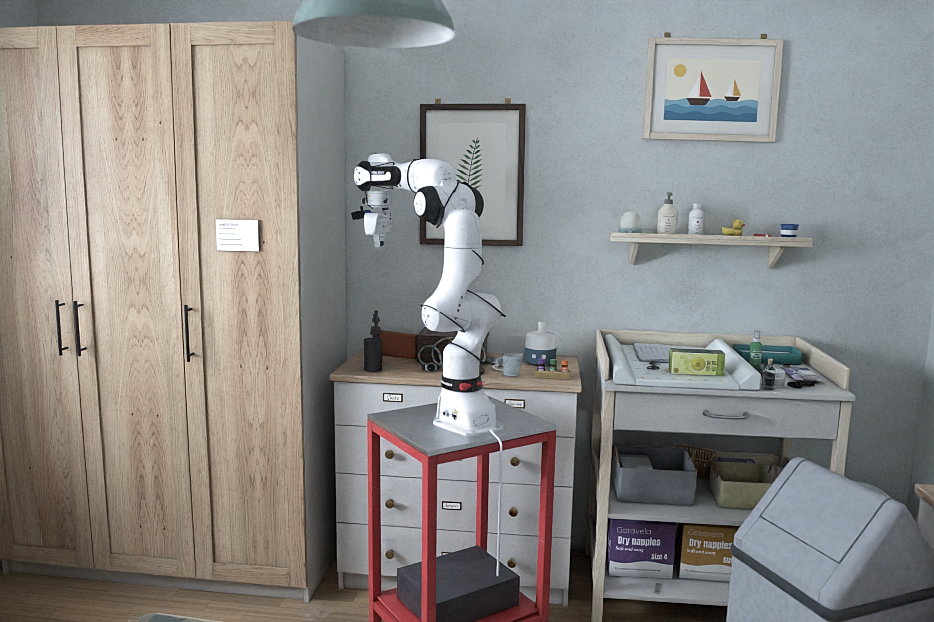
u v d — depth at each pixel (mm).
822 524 1755
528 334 2871
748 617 1880
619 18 2833
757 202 2887
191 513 2720
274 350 2586
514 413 2344
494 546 2727
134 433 2701
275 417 2627
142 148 2520
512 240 3000
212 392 2639
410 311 3117
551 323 3058
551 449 2241
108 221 2578
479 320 2193
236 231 2521
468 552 2490
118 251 2592
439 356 2820
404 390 2667
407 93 2971
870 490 1730
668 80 2839
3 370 2722
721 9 2786
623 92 2876
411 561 2775
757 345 2679
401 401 2673
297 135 2461
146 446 2704
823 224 2872
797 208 2873
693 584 2656
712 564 2661
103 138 2530
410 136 2997
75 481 2754
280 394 2610
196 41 2431
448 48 2924
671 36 2822
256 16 2988
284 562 2718
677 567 2749
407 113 2984
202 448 2671
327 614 2677
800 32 2767
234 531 2720
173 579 2821
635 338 2988
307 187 2578
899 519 1642
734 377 2471
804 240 2727
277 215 2497
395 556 2779
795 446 3026
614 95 2882
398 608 2328
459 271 2143
